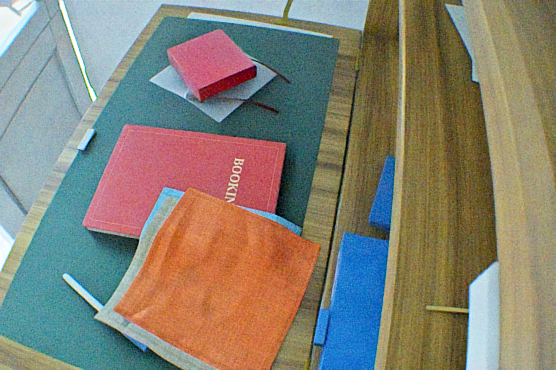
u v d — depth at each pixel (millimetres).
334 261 522
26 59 999
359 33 787
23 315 469
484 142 290
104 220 527
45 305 479
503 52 80
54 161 1257
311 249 533
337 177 596
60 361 443
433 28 367
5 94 936
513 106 71
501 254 65
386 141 630
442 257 239
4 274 498
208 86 626
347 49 757
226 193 554
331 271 514
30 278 497
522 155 65
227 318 479
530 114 67
